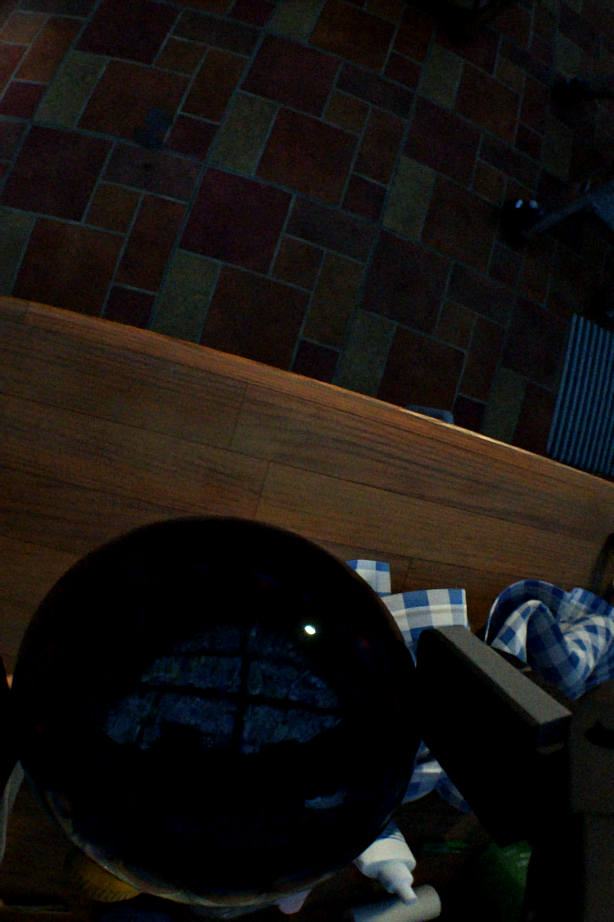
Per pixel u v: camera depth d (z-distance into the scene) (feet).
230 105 3.595
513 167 4.400
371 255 4.170
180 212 3.670
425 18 3.850
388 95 3.927
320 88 3.755
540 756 0.181
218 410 1.061
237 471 1.095
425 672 0.292
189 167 3.614
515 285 4.611
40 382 0.947
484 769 0.215
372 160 4.009
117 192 3.497
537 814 0.175
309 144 3.836
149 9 3.175
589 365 5.017
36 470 0.973
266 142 3.740
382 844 1.121
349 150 3.938
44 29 2.952
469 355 4.585
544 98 4.371
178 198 3.643
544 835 0.167
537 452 5.004
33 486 0.976
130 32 3.191
